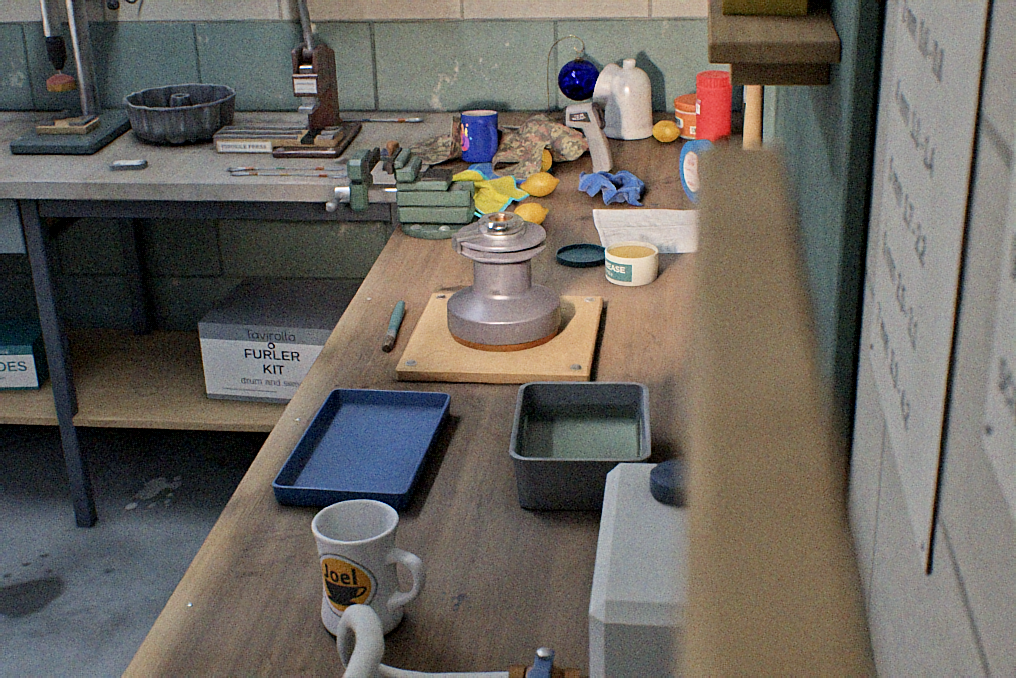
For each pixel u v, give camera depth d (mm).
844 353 1171
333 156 3128
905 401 893
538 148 2945
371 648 1072
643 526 1148
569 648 1432
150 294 3799
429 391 2004
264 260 3714
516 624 1474
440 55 3433
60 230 3329
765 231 237
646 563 1097
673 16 3322
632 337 2158
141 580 3224
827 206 1243
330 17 3431
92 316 3849
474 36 3403
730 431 170
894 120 971
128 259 3698
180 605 1526
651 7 3321
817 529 149
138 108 3212
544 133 3035
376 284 2402
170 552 3331
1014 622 600
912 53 897
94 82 3401
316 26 3444
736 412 175
